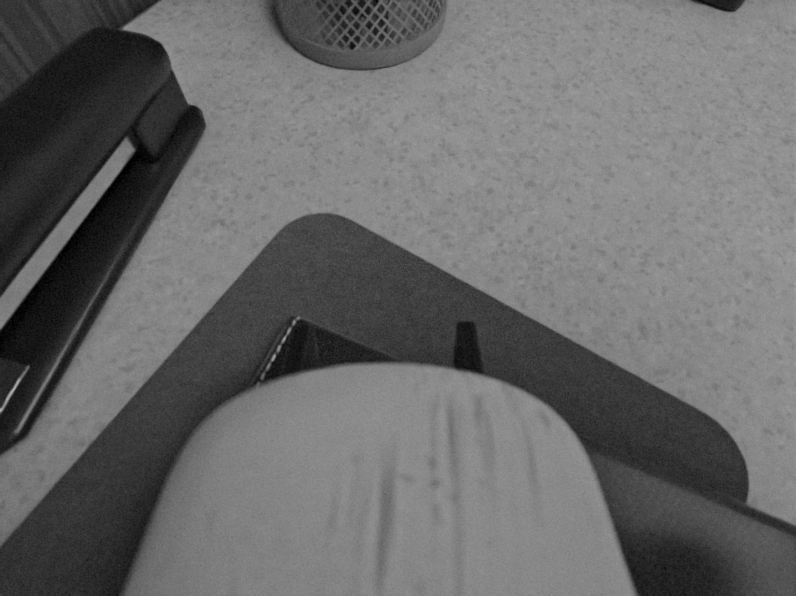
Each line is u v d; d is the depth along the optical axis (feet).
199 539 0.223
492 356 0.597
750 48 0.846
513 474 0.239
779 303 0.646
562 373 0.589
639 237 0.684
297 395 0.272
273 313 0.615
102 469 0.536
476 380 0.288
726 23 0.872
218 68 0.806
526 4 0.884
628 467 0.517
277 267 0.642
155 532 0.248
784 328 0.631
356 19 0.737
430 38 0.818
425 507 0.217
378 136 0.752
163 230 0.677
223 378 0.580
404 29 0.837
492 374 0.587
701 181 0.726
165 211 0.690
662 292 0.650
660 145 0.754
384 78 0.803
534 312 0.635
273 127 0.756
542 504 0.234
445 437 0.246
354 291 0.630
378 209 0.697
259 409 0.272
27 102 0.536
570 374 0.589
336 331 0.607
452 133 0.757
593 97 0.793
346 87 0.793
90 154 0.555
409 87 0.795
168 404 0.566
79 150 0.540
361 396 0.264
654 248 0.677
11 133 0.512
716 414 0.584
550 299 0.643
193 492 0.248
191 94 0.782
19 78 0.772
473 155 0.740
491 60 0.824
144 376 0.592
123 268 0.641
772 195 0.718
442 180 0.720
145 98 0.620
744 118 0.779
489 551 0.207
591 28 0.861
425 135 0.754
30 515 0.516
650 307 0.640
